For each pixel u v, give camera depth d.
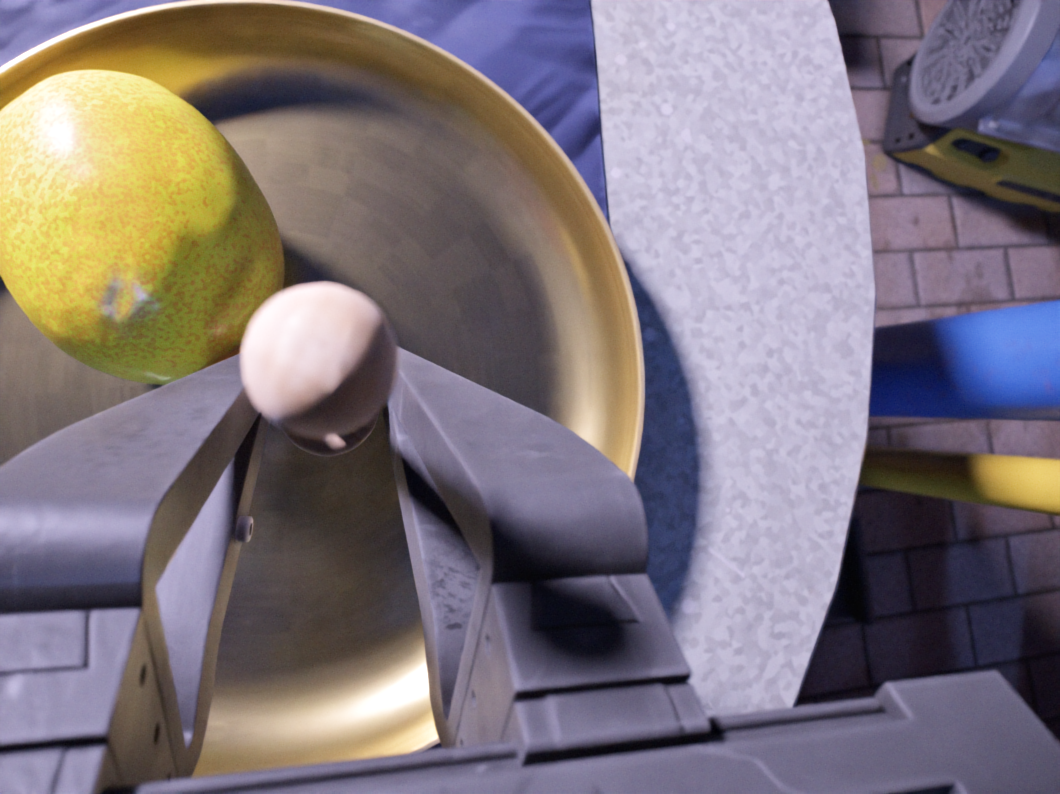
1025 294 1.164
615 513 0.076
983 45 0.912
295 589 0.217
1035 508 0.437
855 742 0.064
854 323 0.271
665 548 0.245
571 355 0.241
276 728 0.205
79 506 0.066
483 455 0.084
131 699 0.063
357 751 0.199
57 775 0.053
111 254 0.153
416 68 0.231
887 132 1.133
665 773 0.060
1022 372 0.415
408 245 0.237
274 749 0.200
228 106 0.232
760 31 0.280
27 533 0.063
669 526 0.247
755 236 0.268
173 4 0.209
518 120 0.229
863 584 0.790
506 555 0.072
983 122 0.928
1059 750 0.066
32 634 0.062
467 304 0.239
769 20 0.282
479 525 0.076
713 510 0.250
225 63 0.228
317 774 0.059
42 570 0.063
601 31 0.267
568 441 0.090
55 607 0.064
